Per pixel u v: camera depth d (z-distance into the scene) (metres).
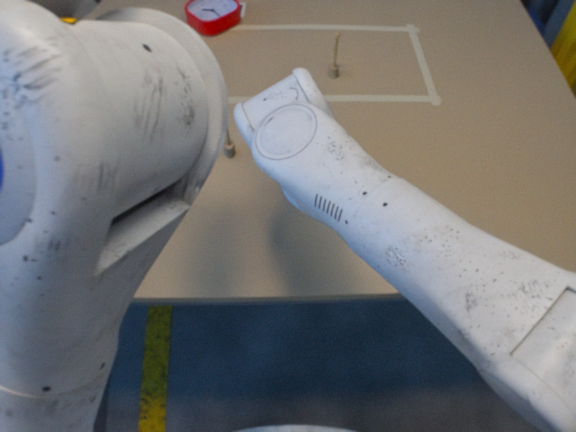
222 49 0.940
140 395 1.245
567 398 0.239
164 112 0.142
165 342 1.329
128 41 0.136
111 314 0.175
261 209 0.735
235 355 1.314
